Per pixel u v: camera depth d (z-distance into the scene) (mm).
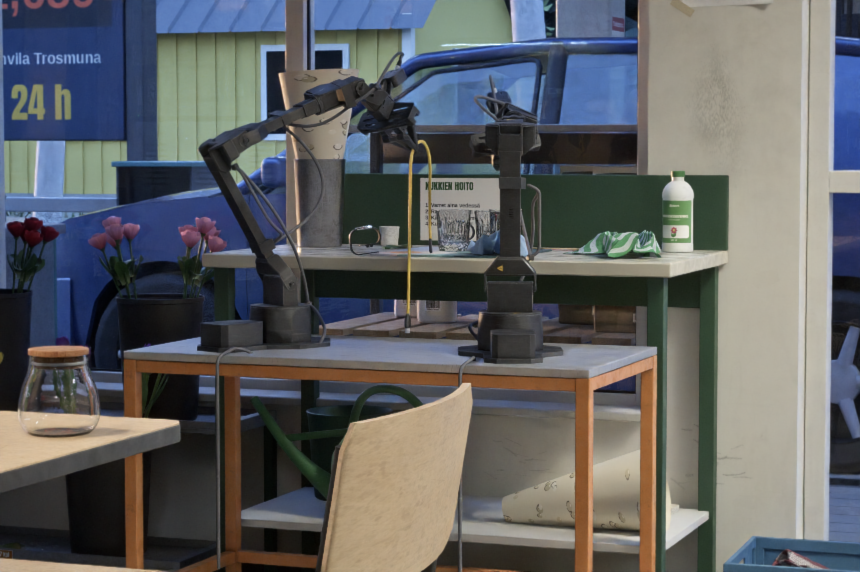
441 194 5034
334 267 4580
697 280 4811
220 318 4706
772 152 4772
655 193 4853
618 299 4879
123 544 4888
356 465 2060
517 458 5034
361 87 4380
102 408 5395
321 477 4759
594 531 4583
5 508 5540
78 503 4884
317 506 4898
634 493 4503
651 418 4285
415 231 5065
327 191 4941
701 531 4837
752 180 4792
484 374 3948
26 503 5517
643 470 4298
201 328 4224
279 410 5244
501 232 4131
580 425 3878
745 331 4821
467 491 5084
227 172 4238
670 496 4908
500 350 3976
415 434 2164
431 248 4561
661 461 4373
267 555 4622
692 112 4830
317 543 5197
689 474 4889
